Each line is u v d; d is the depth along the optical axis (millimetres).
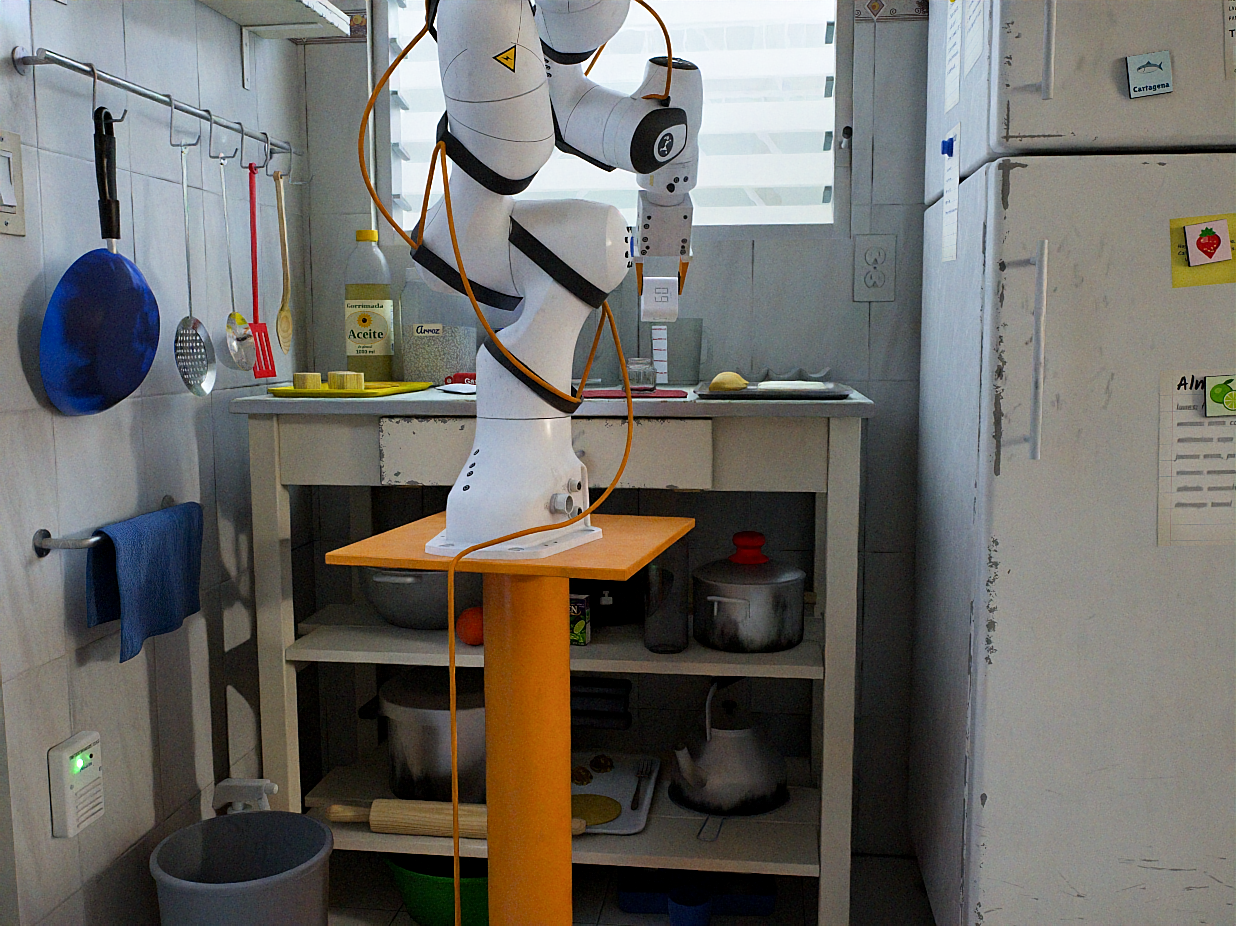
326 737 2203
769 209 3245
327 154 2071
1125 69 1256
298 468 1673
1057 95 1268
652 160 1519
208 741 1756
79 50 1402
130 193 1521
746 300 2004
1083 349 1295
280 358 2003
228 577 1817
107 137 1343
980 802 1371
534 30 1164
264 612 1696
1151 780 1341
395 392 1733
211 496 1758
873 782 2074
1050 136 1274
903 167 1944
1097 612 1327
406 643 1727
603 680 1843
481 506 1239
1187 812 1340
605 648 1696
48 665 1358
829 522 1572
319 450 1666
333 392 1658
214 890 1382
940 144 1698
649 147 1504
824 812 1620
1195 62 1245
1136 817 1348
